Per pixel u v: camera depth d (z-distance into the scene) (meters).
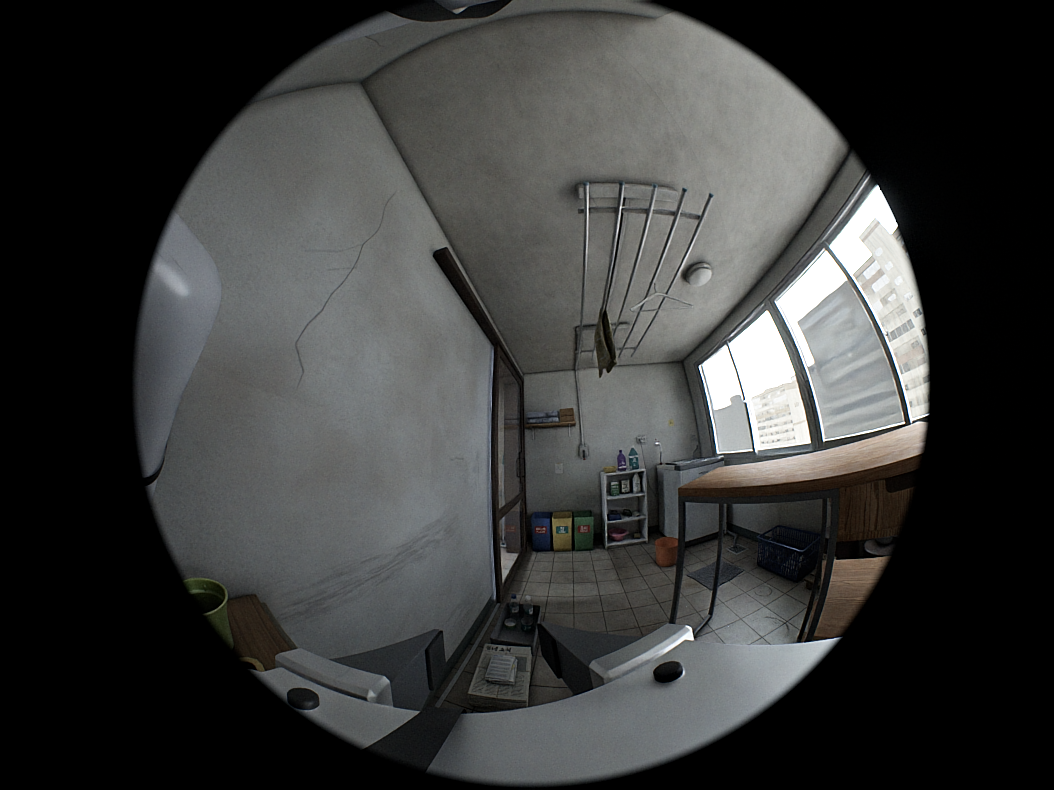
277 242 0.180
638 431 2.411
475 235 0.956
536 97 0.321
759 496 0.345
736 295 1.210
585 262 0.861
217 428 0.099
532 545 1.949
